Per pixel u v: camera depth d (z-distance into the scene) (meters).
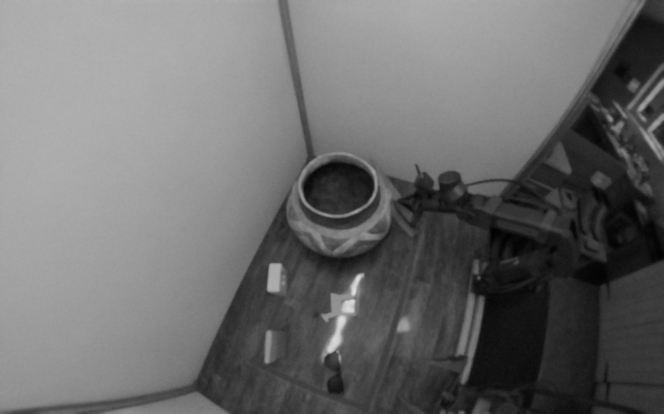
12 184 0.096
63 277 0.183
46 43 0.080
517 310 1.309
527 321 1.253
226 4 0.304
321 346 0.627
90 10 0.107
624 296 0.846
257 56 0.462
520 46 0.315
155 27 0.210
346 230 0.577
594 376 0.838
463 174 0.740
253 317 0.679
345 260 0.760
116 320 0.287
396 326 0.641
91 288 0.235
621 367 0.609
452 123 0.592
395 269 0.732
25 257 0.121
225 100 0.432
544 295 1.321
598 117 1.431
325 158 0.646
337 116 0.751
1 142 0.073
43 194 0.142
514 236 1.270
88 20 0.113
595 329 1.046
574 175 0.889
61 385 0.146
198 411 0.443
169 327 0.437
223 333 0.653
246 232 0.694
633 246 0.929
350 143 0.846
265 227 0.809
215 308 0.621
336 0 0.402
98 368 0.233
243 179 0.599
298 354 0.618
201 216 0.481
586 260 0.832
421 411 0.299
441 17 0.355
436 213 0.823
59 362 0.155
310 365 0.600
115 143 0.237
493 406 0.248
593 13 0.146
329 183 0.820
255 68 0.476
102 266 0.256
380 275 0.726
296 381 0.576
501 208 0.426
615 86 1.297
